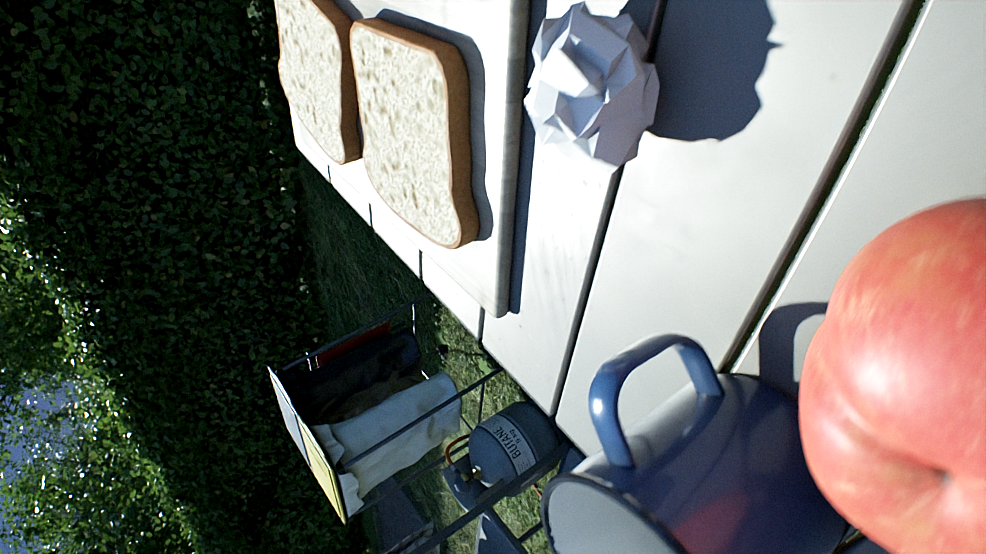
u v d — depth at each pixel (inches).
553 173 10.44
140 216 93.75
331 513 194.58
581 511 9.20
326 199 103.23
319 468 65.42
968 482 3.62
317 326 153.50
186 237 99.16
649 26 7.68
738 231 7.80
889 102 5.65
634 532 9.61
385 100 12.52
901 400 3.81
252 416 139.69
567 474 7.68
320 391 68.78
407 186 13.29
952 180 5.43
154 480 131.35
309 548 197.57
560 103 7.26
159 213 92.63
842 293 4.55
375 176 14.53
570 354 12.49
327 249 120.53
